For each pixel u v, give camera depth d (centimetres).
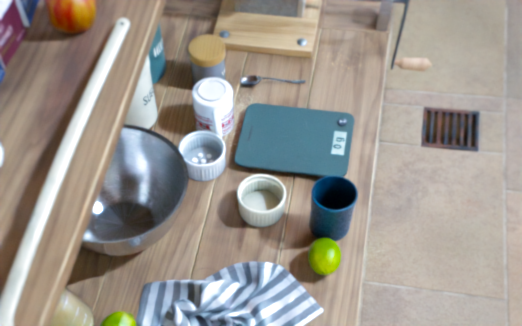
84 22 90.9
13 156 82.5
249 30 147.4
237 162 128.2
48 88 88.4
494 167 239.0
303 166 127.2
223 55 134.8
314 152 128.9
